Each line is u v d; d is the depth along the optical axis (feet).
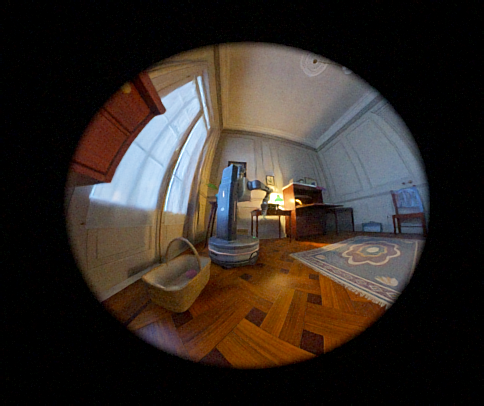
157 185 1.883
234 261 2.083
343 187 6.874
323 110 4.764
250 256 2.289
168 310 0.616
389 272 0.696
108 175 0.198
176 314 0.596
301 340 0.337
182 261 1.664
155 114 0.315
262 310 0.827
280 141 8.777
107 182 0.199
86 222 0.423
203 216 5.730
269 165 7.655
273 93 4.239
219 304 0.919
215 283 1.446
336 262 1.802
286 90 3.841
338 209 5.330
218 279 1.598
